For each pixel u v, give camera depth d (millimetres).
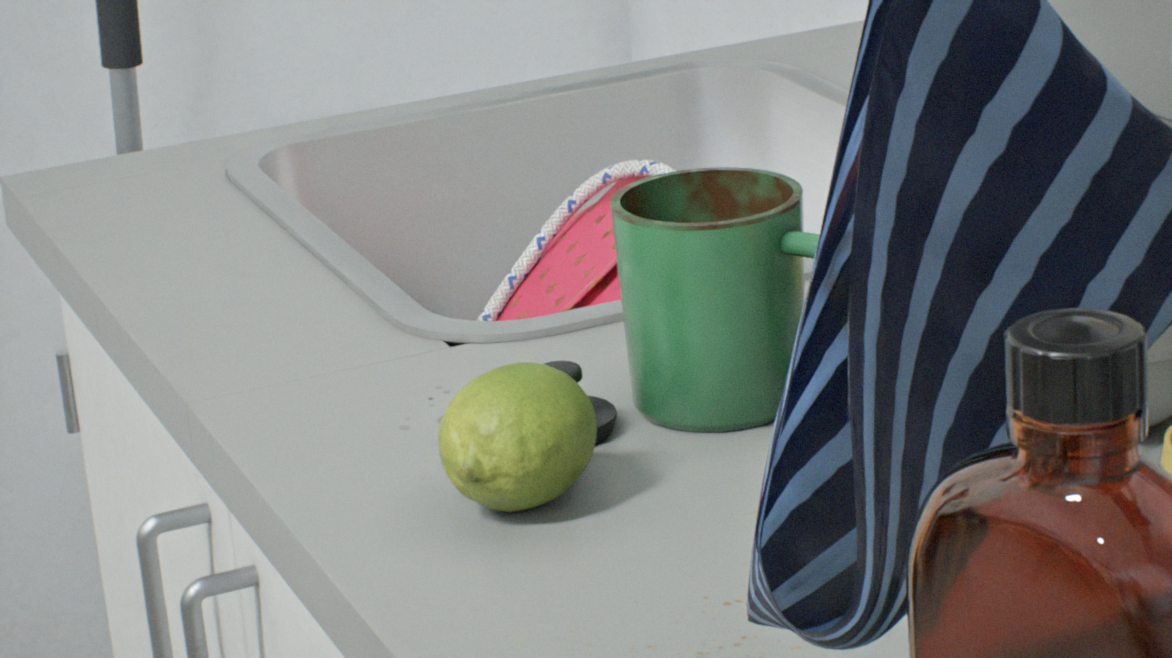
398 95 2235
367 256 1630
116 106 2001
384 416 1192
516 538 1061
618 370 1223
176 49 2153
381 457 1149
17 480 2205
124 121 2003
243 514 1160
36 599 2240
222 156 1597
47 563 2235
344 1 2194
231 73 2175
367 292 1336
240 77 2179
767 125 1674
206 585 1257
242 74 2179
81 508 2233
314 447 1165
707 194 1184
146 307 1353
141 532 1329
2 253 2146
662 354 1138
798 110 1635
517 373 1070
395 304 1316
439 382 1226
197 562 1393
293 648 1228
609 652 964
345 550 1063
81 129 2142
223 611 1357
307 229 1439
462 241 1651
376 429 1179
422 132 1627
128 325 1330
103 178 1573
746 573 1016
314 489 1122
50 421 2201
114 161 1605
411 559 1051
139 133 2012
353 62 2212
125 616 1631
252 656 1314
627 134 1677
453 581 1029
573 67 2287
